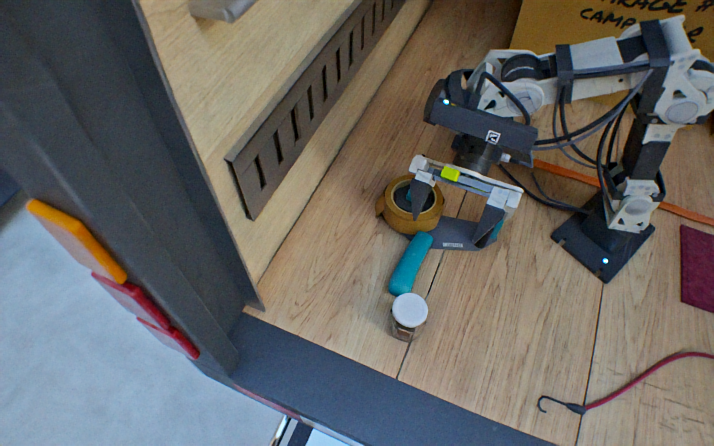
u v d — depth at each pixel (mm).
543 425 608
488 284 733
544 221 805
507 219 808
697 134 943
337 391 637
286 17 534
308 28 597
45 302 1613
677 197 839
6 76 210
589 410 617
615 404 620
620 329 686
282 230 761
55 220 308
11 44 208
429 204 765
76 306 1607
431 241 746
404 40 1090
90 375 1461
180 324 468
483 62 591
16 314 1583
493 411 620
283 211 736
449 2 1232
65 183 267
